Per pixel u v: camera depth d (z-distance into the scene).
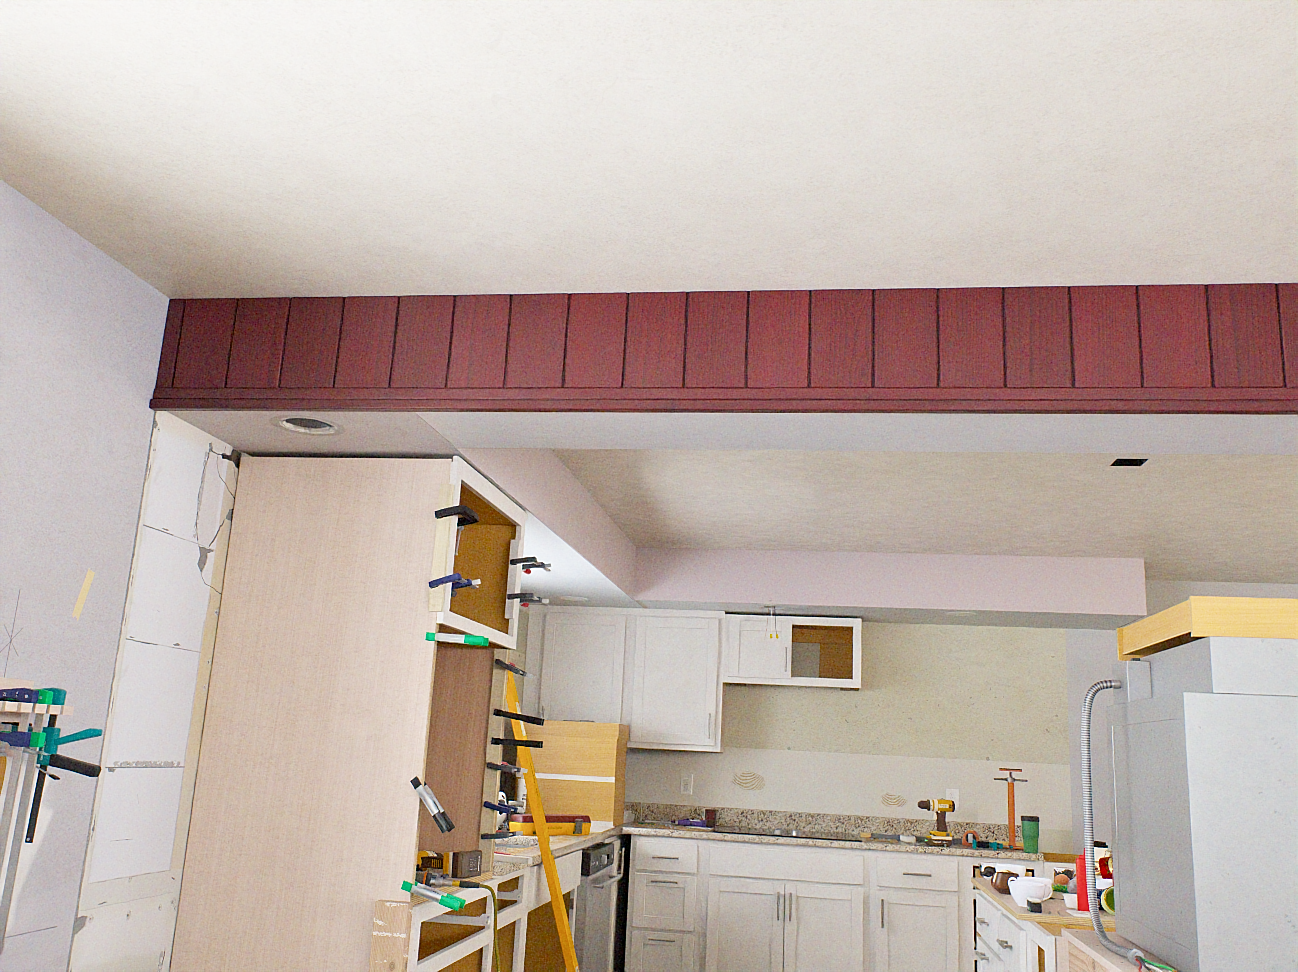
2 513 2.364
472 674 3.808
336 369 2.829
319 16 1.760
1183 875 2.387
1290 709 2.359
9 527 2.385
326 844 3.002
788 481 4.543
